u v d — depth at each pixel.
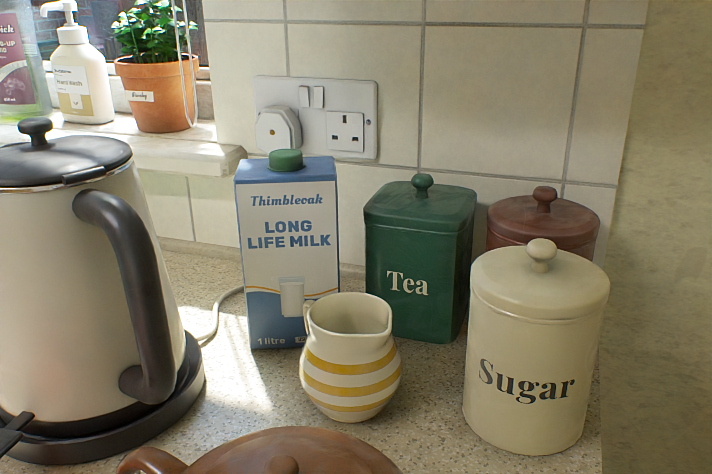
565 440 0.465
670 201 0.599
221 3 0.666
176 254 0.804
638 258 0.631
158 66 0.738
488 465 0.458
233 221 0.776
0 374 0.459
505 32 0.582
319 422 0.504
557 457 0.464
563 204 0.575
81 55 0.800
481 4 0.579
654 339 0.660
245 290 0.571
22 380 0.451
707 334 0.638
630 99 0.568
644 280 0.638
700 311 0.631
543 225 0.530
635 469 0.730
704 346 0.644
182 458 0.469
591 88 0.576
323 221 0.548
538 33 0.573
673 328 0.648
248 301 0.576
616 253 0.637
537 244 0.442
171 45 0.774
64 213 0.418
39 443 0.454
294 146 0.673
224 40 0.682
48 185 0.409
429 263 0.572
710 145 0.568
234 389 0.545
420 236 0.564
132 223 0.387
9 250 0.418
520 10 0.570
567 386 0.442
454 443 0.479
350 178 0.697
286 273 0.566
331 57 0.649
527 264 0.462
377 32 0.622
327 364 0.473
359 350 0.466
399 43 0.619
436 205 0.578
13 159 0.427
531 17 0.569
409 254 0.575
